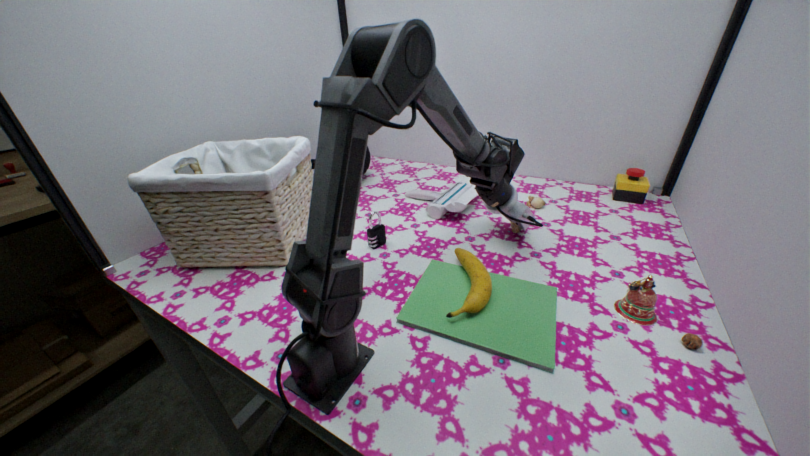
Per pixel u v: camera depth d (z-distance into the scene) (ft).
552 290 1.701
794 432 0.975
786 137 1.354
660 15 2.295
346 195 1.039
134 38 2.038
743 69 1.910
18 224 3.220
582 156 2.969
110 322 4.582
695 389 1.215
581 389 1.237
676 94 2.442
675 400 1.181
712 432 1.080
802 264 1.102
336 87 0.963
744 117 1.757
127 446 3.848
